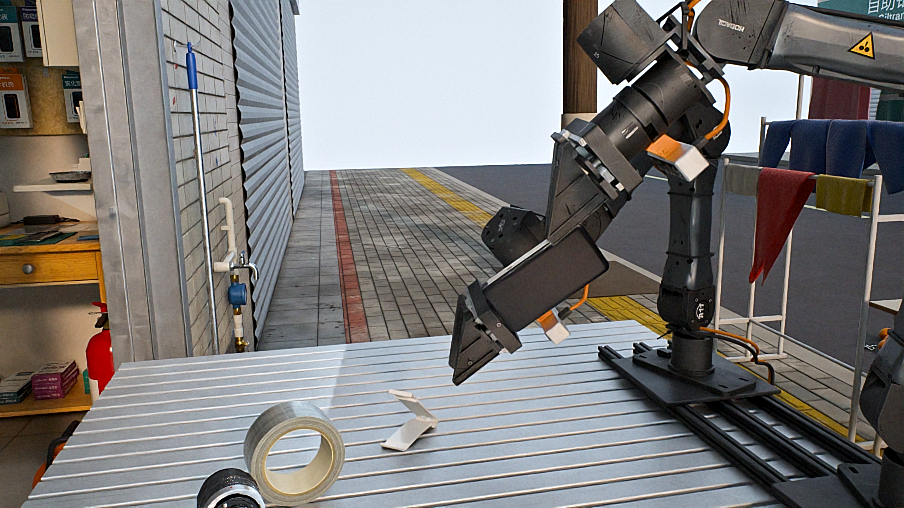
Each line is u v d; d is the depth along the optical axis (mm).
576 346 1342
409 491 830
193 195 2108
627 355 1278
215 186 2529
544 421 1014
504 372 1204
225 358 1296
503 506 795
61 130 2625
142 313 1861
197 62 2292
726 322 3240
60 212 2695
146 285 1825
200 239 2184
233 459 923
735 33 646
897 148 2343
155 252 1855
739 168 2975
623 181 660
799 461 866
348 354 1307
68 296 2759
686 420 988
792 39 629
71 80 2570
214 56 2669
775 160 2978
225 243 2700
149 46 1758
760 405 1040
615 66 672
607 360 1233
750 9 639
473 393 1123
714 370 1099
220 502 716
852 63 625
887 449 725
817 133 2718
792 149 2864
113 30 1720
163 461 912
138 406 1087
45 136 2635
